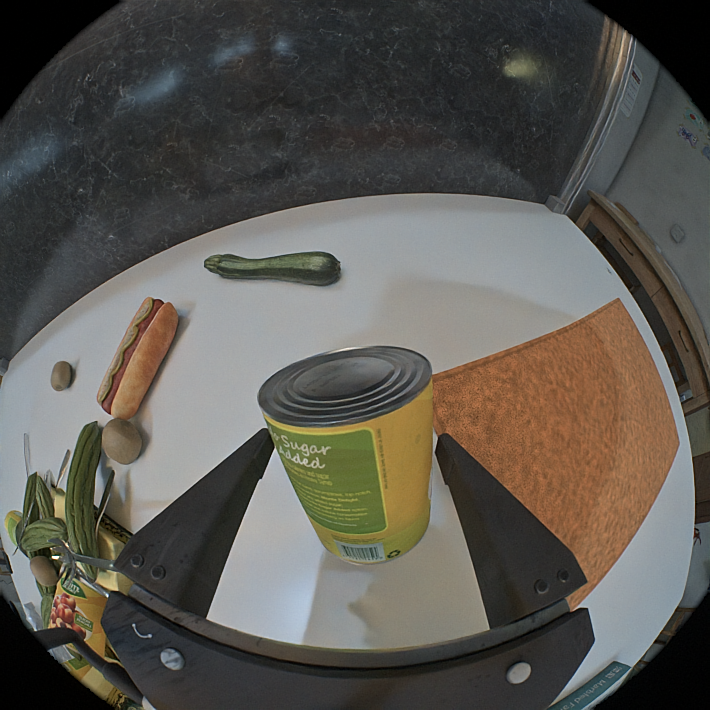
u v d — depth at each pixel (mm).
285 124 224
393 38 120
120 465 173
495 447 192
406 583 144
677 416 180
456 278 285
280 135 237
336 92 196
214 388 219
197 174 241
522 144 284
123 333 249
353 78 179
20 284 148
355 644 112
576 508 154
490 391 216
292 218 341
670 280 452
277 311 259
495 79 166
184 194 259
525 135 263
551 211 424
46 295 221
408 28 103
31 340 249
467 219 353
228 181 273
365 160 308
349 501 81
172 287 282
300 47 122
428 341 244
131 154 158
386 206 357
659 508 116
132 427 174
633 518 126
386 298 267
